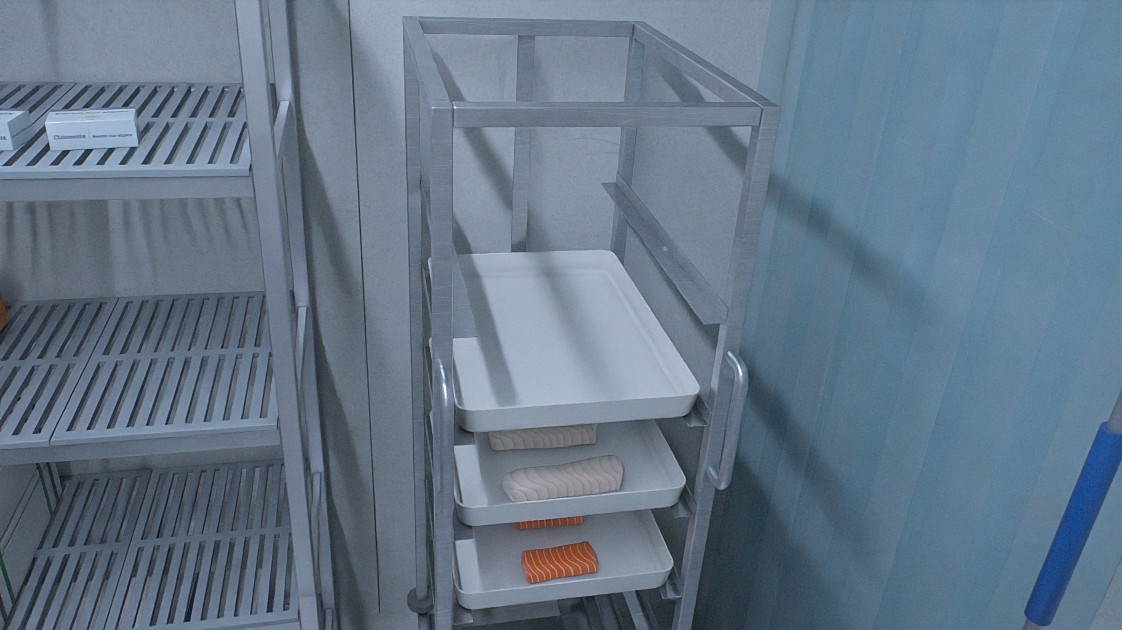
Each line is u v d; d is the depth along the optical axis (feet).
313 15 4.999
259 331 5.822
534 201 5.805
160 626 4.841
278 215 3.861
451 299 3.623
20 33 4.735
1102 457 2.821
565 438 4.882
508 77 5.393
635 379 4.547
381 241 5.710
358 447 6.404
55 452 4.183
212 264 5.545
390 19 5.095
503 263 5.544
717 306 4.058
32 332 4.988
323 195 5.490
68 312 5.329
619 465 4.618
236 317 5.274
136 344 4.936
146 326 5.119
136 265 5.447
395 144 5.437
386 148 5.437
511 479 4.493
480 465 4.741
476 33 4.927
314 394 5.920
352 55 5.145
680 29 5.479
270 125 3.679
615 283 5.524
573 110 3.360
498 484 4.608
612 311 5.207
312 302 5.806
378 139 5.401
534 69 5.403
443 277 3.569
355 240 5.670
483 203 5.737
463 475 4.658
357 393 6.195
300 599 4.886
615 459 4.657
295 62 5.095
